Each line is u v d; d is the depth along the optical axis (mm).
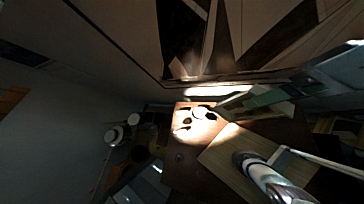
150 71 439
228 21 190
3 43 345
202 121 545
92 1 179
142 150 1059
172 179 474
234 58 296
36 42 324
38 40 313
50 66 501
